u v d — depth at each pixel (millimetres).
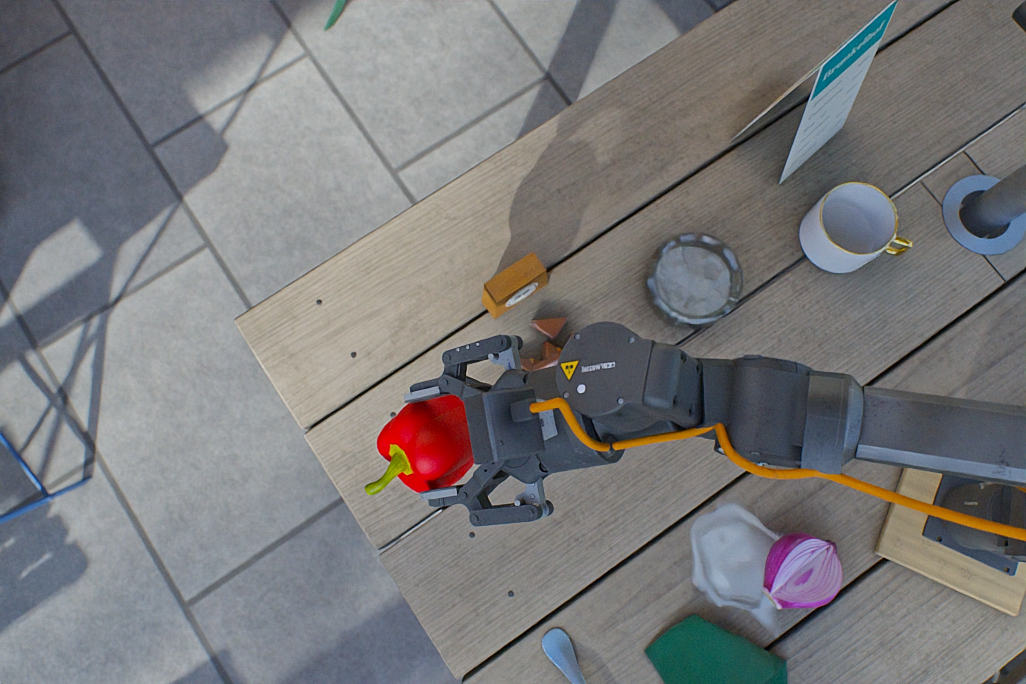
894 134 909
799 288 871
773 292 870
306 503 1557
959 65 928
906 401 457
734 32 936
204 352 1619
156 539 1542
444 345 857
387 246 880
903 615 800
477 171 899
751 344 858
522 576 807
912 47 932
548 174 898
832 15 941
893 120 913
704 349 856
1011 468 432
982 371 852
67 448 1578
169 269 1656
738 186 896
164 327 1630
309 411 842
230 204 1686
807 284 872
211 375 1609
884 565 811
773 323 862
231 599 1519
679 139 907
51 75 1748
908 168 900
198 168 1703
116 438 1583
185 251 1664
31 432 1585
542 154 903
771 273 874
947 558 801
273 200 1688
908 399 457
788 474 457
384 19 1778
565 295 869
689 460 832
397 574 808
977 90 921
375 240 882
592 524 818
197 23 1775
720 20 939
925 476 818
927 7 943
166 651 1499
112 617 1512
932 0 945
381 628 1508
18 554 1536
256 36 1769
